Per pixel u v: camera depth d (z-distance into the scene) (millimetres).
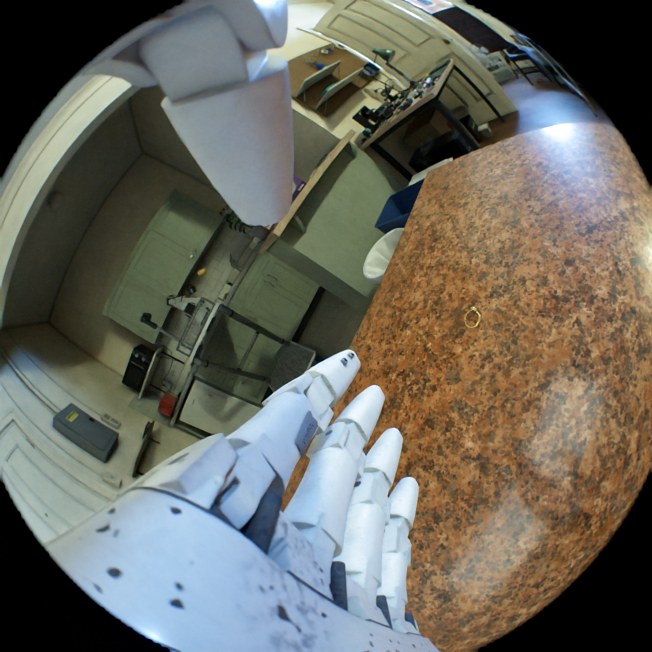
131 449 1365
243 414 2452
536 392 142
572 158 136
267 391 2647
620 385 71
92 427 1116
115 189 2049
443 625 60
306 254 1231
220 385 2360
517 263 205
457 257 292
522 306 185
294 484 344
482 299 233
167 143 1862
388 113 1178
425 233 380
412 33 817
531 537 78
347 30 1008
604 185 91
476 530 120
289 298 2612
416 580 122
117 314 2062
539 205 191
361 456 71
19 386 667
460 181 351
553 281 159
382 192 1407
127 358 2377
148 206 2321
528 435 132
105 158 1464
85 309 2064
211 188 2652
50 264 1440
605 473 52
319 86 1191
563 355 131
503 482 129
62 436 836
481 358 206
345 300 1646
